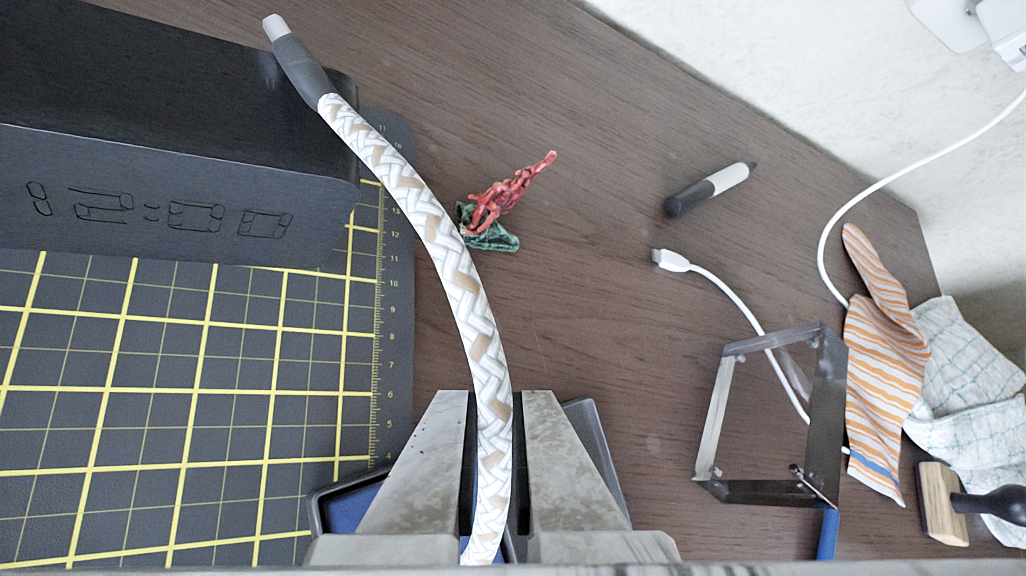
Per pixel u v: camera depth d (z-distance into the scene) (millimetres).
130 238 166
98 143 119
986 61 431
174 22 221
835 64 443
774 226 426
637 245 329
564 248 295
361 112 250
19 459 150
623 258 318
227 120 134
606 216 323
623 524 70
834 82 462
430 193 99
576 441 88
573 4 403
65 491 153
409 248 239
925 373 432
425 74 284
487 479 100
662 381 301
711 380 324
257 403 187
